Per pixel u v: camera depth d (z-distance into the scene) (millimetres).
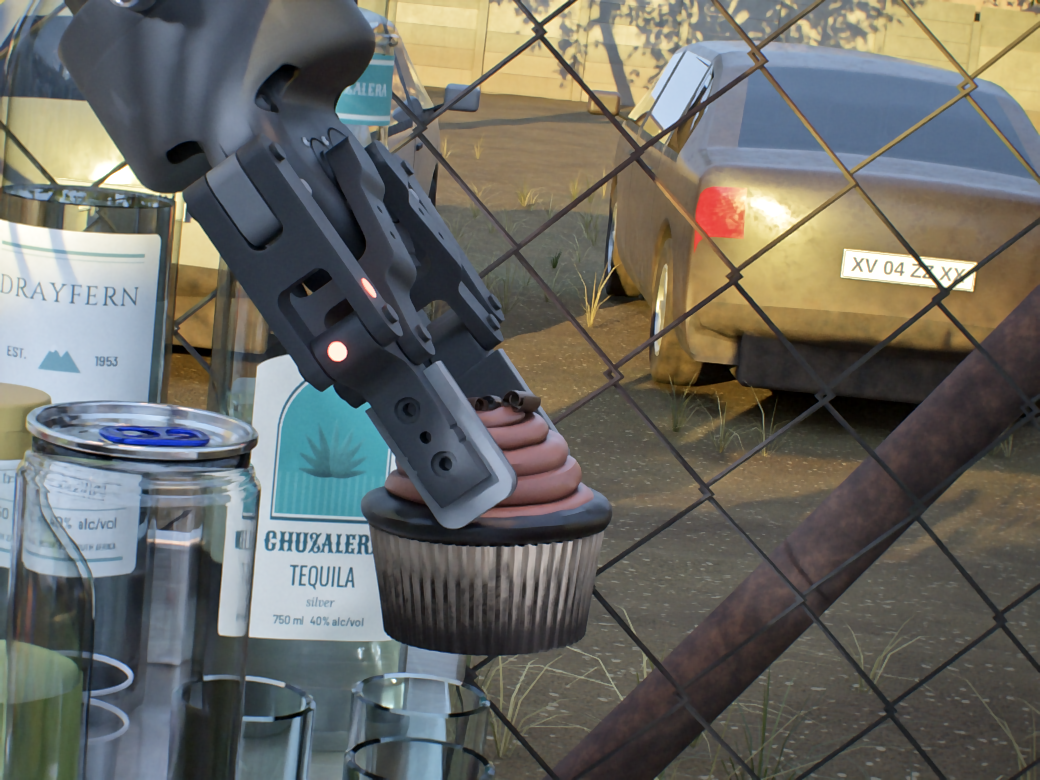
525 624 598
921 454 1035
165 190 625
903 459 1036
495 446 581
